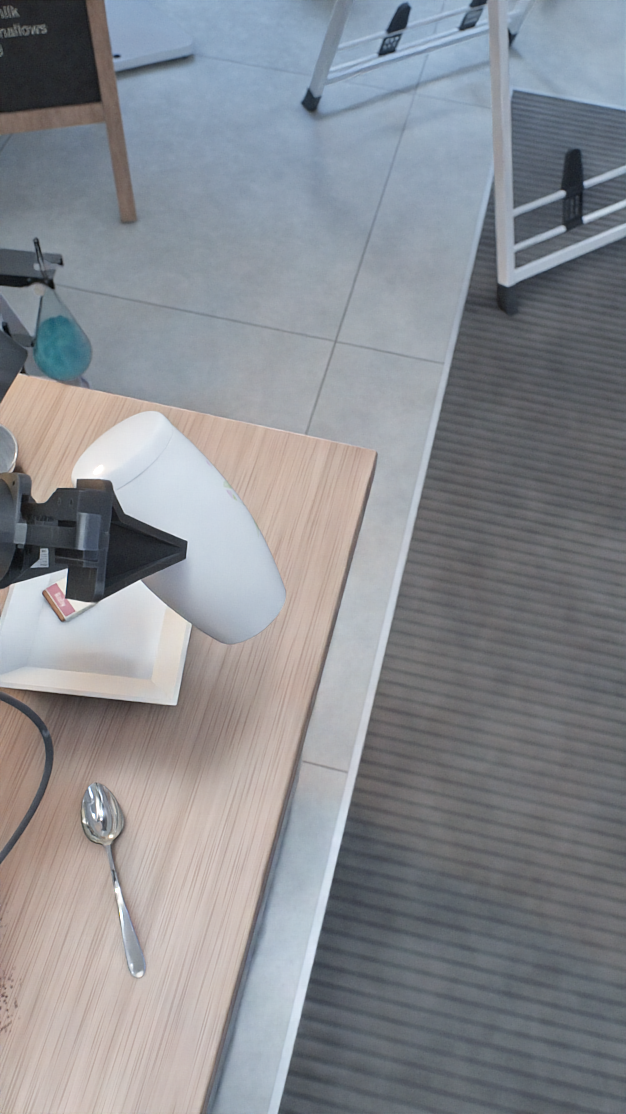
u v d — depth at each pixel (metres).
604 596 1.778
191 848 0.711
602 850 1.534
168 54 2.559
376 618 1.735
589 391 2.037
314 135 2.446
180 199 2.298
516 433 1.969
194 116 2.467
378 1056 1.368
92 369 2.010
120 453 0.551
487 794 1.574
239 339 2.071
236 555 0.584
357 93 2.547
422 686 1.669
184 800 0.730
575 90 2.598
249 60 2.604
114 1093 0.627
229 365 2.032
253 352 2.054
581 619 1.751
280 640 0.803
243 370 2.026
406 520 1.847
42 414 0.916
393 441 1.945
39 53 1.966
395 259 2.221
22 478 0.504
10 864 0.700
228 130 2.442
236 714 0.768
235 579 0.588
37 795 0.515
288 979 1.417
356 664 1.686
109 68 2.011
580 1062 1.374
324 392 2.004
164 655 0.782
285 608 0.819
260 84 2.550
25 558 0.517
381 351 2.071
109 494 0.489
